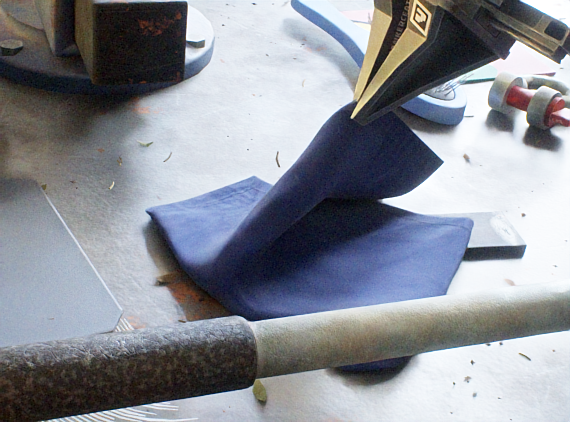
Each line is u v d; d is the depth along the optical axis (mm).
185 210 598
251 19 879
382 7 538
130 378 403
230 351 417
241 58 807
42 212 587
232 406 470
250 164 664
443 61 546
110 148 663
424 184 665
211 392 421
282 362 429
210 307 532
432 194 655
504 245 600
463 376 505
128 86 730
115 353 404
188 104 729
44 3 716
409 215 615
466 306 460
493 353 523
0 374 388
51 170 632
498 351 525
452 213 625
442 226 595
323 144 539
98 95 726
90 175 632
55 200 604
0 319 503
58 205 599
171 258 565
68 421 452
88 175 632
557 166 705
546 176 691
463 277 579
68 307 516
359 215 610
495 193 664
